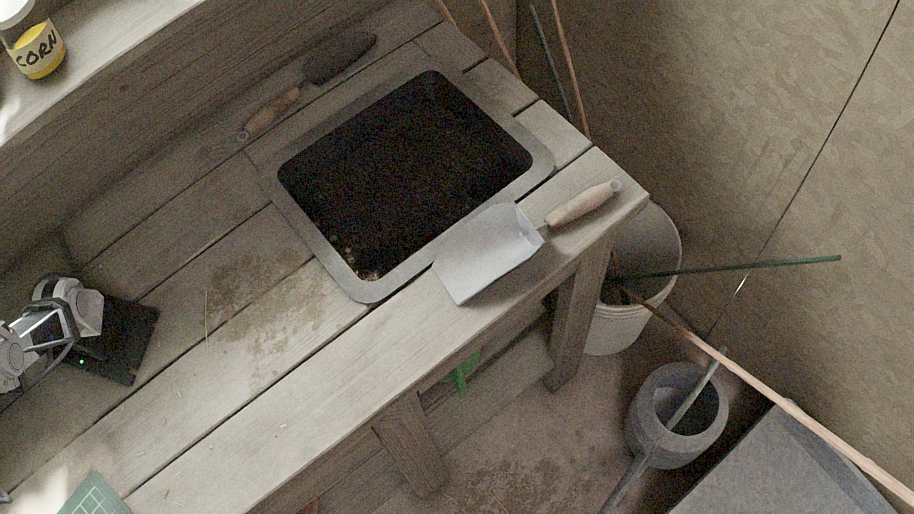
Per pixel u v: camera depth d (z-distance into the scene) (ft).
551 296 6.054
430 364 3.275
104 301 3.229
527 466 5.868
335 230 3.839
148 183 3.806
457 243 3.451
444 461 5.914
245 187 3.760
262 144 3.884
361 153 4.155
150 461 3.087
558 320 4.846
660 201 5.521
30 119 2.535
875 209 3.604
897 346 4.055
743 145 4.288
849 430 5.059
